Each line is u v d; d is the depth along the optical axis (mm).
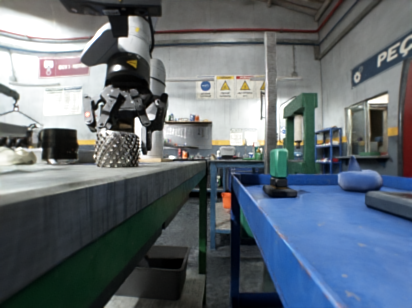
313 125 2324
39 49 5684
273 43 1000
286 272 105
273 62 999
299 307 85
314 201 366
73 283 116
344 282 119
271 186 457
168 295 1018
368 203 302
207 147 5436
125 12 277
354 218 252
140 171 194
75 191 99
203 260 1281
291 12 5368
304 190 497
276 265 124
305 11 5286
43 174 144
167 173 278
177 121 5298
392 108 3024
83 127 5637
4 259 68
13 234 69
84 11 268
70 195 95
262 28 5310
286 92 5357
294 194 400
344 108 4303
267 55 1001
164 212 323
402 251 165
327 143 4598
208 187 4899
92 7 262
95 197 116
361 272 130
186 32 5512
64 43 5701
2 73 5778
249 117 5401
